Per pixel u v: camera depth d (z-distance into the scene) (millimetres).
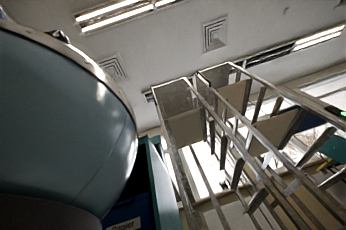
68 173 188
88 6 2021
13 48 182
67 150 187
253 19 2644
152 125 3861
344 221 457
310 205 1962
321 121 2870
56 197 181
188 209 592
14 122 154
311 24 2972
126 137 296
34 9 1920
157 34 2449
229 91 1250
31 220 140
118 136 269
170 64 2852
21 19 1955
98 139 226
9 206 133
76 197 202
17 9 1885
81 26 2140
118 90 317
